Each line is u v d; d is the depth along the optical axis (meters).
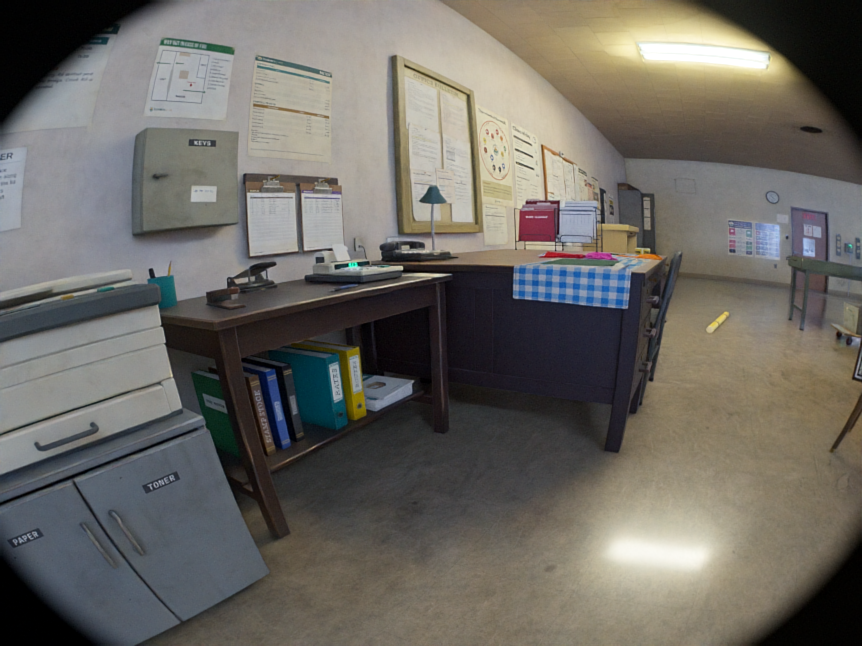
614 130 5.789
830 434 1.312
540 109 3.629
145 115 0.950
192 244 1.246
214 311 0.959
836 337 2.934
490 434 1.741
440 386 1.693
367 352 1.966
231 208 1.246
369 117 1.792
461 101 2.393
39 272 0.826
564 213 2.691
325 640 0.681
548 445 1.614
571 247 4.725
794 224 6.609
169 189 1.045
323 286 1.341
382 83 1.802
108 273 0.668
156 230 1.060
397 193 2.052
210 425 1.243
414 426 1.845
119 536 0.559
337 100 1.602
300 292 1.219
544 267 1.435
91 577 0.483
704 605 0.655
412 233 2.165
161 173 0.981
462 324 1.699
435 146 2.237
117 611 0.506
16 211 0.709
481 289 1.606
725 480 1.191
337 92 1.588
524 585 0.866
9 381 0.448
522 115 3.263
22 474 0.448
